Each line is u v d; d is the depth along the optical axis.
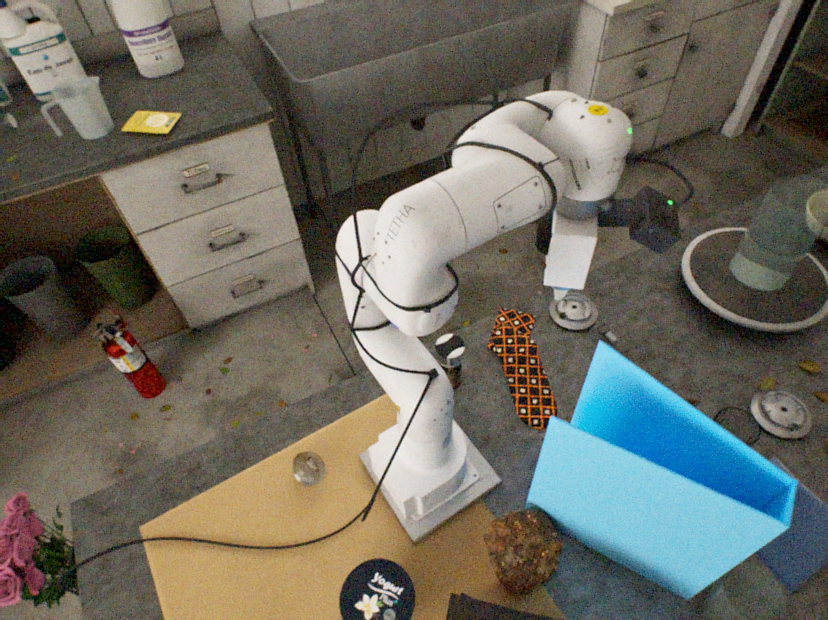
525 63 2.180
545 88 2.347
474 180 0.514
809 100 2.969
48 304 2.036
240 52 2.183
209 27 2.051
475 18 2.425
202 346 2.277
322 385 2.129
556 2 2.149
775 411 0.966
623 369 0.714
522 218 0.543
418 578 0.844
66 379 2.182
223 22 2.083
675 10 2.232
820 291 1.095
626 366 0.706
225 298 2.178
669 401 0.679
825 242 1.240
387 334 0.762
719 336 1.095
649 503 0.675
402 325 0.568
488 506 0.908
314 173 2.726
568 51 2.377
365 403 1.041
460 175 0.517
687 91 2.615
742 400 1.005
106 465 1.965
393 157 2.873
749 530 0.605
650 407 0.714
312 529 0.899
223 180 1.828
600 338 1.107
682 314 1.134
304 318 2.343
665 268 1.215
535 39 2.116
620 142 0.561
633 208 0.640
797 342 1.077
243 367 2.201
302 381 2.145
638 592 0.817
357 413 1.028
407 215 0.491
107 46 1.944
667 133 2.768
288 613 0.823
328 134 1.996
